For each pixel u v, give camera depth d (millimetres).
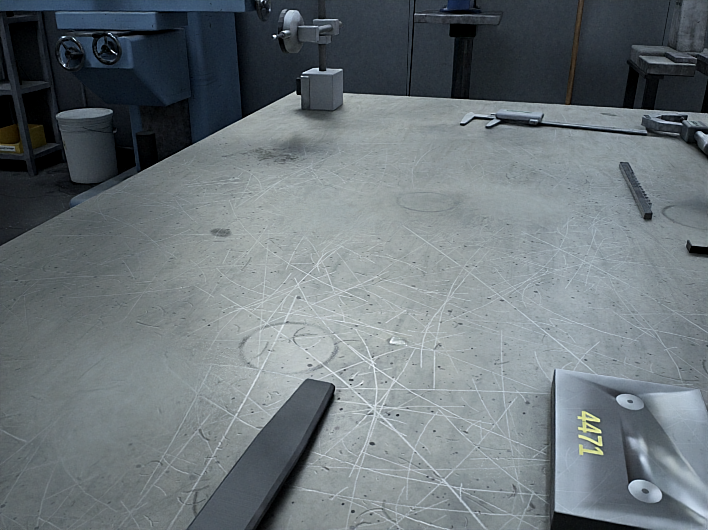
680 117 893
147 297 418
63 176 3711
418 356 356
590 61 3076
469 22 2505
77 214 559
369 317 396
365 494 262
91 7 2611
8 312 398
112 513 251
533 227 537
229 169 687
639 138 832
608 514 236
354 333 378
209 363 348
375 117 934
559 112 981
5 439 289
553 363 350
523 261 473
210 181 648
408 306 409
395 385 331
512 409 313
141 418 305
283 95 3513
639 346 366
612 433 278
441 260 474
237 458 280
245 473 259
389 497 260
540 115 894
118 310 402
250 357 354
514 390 327
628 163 698
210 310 403
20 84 3670
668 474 255
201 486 265
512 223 545
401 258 477
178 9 2529
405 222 545
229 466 276
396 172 680
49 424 300
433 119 924
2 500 255
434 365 348
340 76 994
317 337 374
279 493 262
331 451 285
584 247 498
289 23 847
